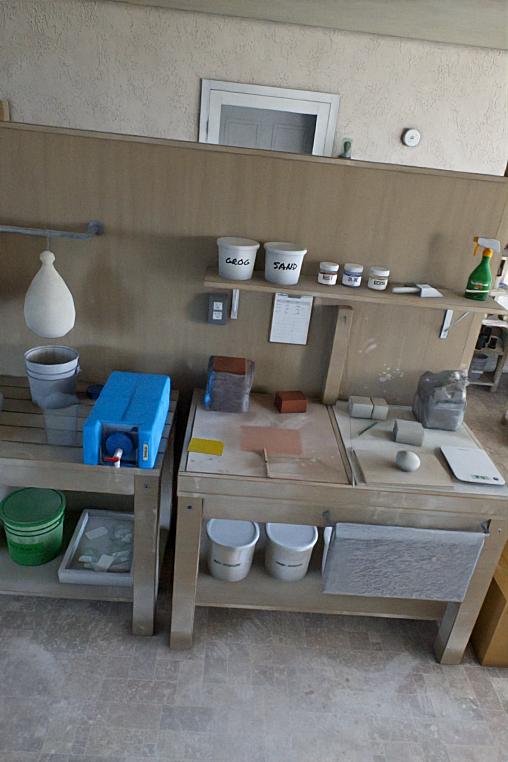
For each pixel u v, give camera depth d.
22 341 2.231
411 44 3.949
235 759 1.747
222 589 2.168
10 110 4.090
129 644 2.084
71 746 1.732
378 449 2.015
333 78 4.033
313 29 3.902
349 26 3.758
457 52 3.975
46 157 1.940
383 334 2.241
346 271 2.129
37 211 2.017
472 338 2.255
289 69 4.004
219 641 2.137
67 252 2.082
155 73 4.003
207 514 1.829
